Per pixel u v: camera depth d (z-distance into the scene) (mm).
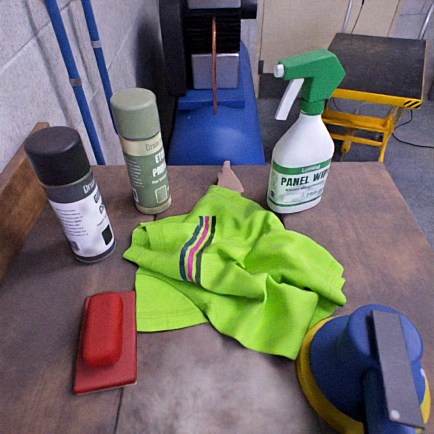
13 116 628
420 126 2478
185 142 1421
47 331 476
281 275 493
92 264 554
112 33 1212
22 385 428
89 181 469
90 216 495
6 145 608
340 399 378
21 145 617
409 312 485
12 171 564
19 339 469
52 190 451
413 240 577
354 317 372
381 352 336
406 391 311
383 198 650
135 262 547
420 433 385
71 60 743
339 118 2374
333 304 489
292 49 2567
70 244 539
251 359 442
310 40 2525
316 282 471
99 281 531
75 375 422
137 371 435
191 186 688
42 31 741
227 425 392
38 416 403
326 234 589
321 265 512
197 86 1563
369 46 1840
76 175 446
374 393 331
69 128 449
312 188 594
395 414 299
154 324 471
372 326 364
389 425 311
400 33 2496
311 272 477
